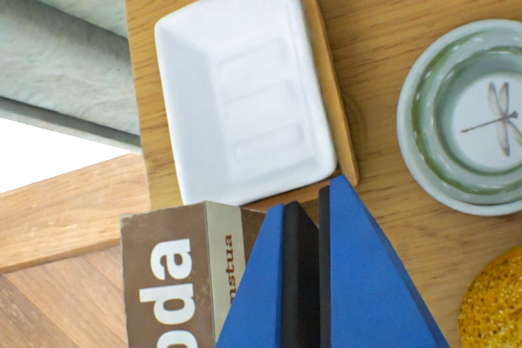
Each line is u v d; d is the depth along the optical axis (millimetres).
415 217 488
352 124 510
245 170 511
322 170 461
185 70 517
